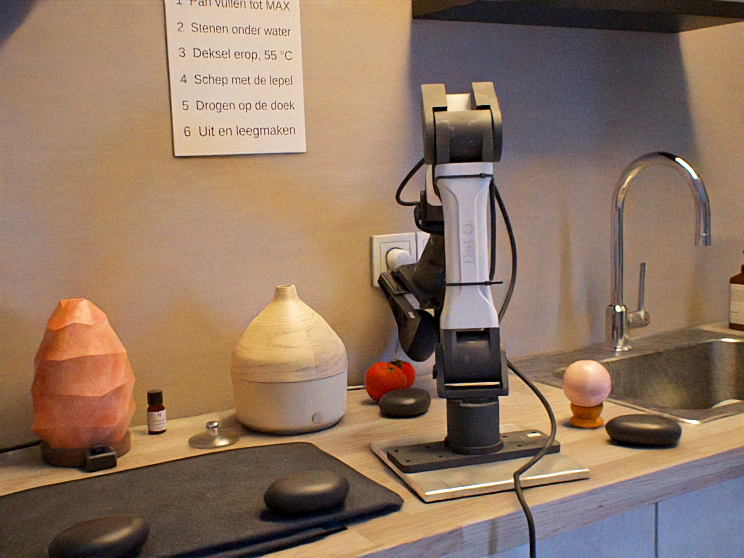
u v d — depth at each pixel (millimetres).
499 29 1582
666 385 1681
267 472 1047
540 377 1492
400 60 1486
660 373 1672
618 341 1661
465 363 1062
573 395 1207
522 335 1673
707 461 1089
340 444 1183
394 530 901
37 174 1216
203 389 1364
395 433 1222
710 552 1170
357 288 1484
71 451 1128
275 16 1364
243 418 1250
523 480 999
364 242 1483
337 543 875
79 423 1123
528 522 916
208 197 1340
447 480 1002
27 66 1197
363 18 1444
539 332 1693
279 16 1367
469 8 1407
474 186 1069
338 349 1256
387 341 1524
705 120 1870
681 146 1841
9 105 1190
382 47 1466
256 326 1249
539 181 1659
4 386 1219
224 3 1322
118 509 946
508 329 1654
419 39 1501
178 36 1292
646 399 1656
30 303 1226
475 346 1065
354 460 1118
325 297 1456
